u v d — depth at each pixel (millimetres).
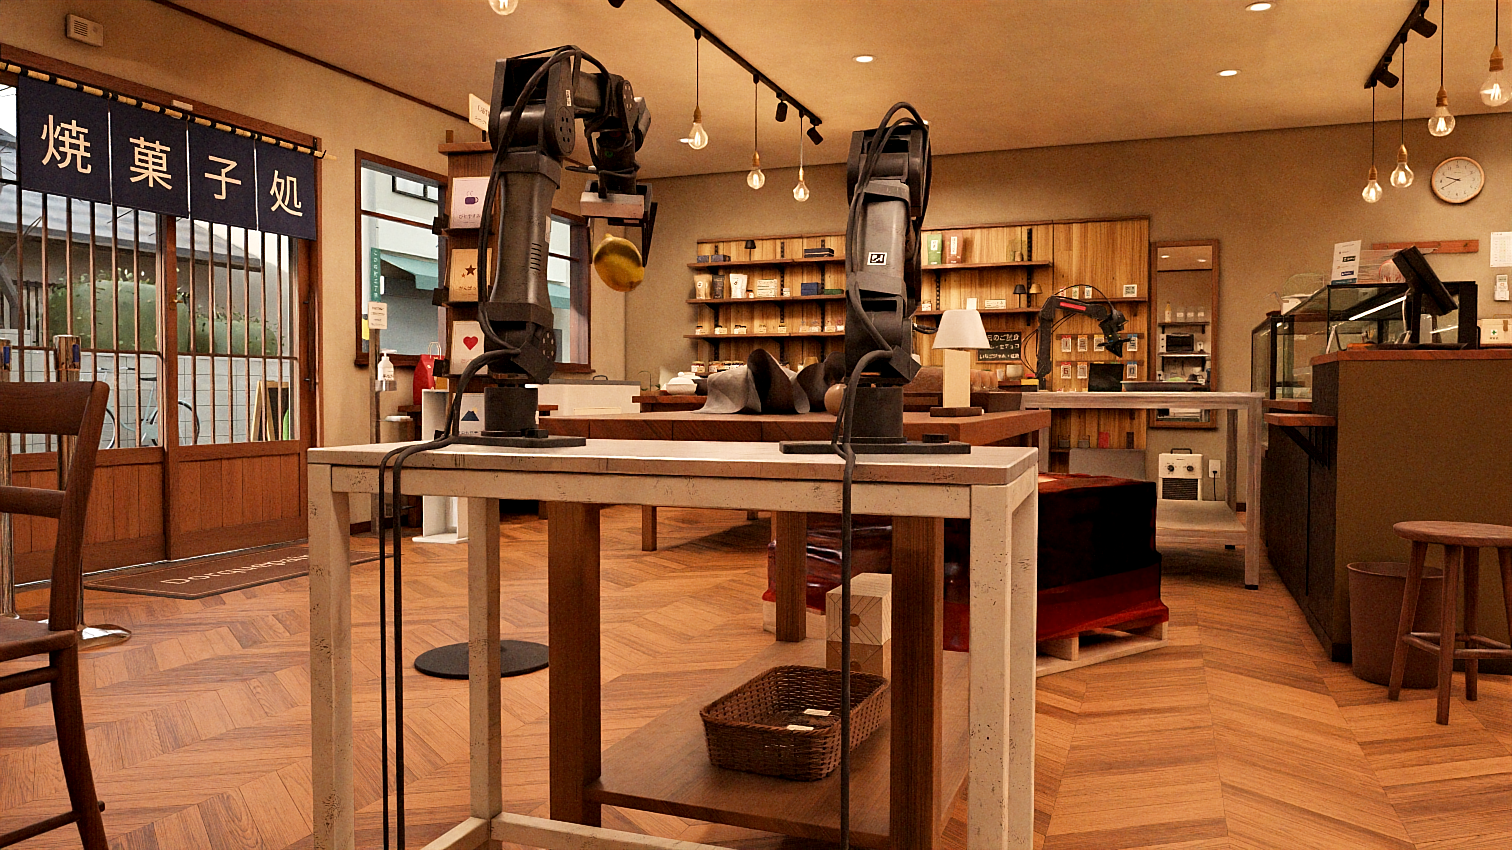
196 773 2098
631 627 3441
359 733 2356
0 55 3880
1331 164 6613
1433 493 2898
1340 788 2029
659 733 1695
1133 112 6358
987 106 6247
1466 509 2870
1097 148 7131
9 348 3322
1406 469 2921
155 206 4451
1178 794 2004
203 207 4678
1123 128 6745
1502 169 6273
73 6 4157
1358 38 4992
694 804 1401
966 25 4867
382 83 5793
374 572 4471
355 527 5677
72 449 3160
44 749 2228
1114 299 6960
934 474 885
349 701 1130
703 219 8222
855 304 1055
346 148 5585
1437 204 6405
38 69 4029
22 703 2556
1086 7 4628
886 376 1084
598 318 8106
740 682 1997
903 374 1038
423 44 5143
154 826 1838
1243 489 6855
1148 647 3130
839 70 5560
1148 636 3212
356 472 1089
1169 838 1805
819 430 1279
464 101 6159
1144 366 7043
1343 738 2326
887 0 4561
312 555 1109
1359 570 2791
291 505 5338
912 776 1283
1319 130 6632
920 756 1279
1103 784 2058
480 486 1038
